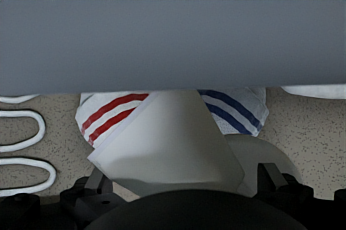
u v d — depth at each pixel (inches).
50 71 3.67
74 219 7.76
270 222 4.58
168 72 3.70
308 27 3.28
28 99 24.21
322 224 8.13
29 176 22.81
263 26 3.27
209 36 3.35
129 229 4.39
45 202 22.32
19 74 3.69
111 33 3.31
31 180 22.73
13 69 3.64
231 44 3.42
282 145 22.90
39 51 3.46
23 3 3.06
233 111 21.00
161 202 4.80
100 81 3.79
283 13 3.16
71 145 23.31
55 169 22.89
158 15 3.17
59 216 8.12
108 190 9.57
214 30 3.30
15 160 22.89
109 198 7.46
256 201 5.03
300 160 22.60
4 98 24.11
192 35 3.34
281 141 22.98
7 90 3.87
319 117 23.36
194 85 3.85
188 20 3.21
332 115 23.37
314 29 3.30
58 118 23.86
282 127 23.24
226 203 4.75
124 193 22.33
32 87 3.84
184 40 3.38
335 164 22.46
